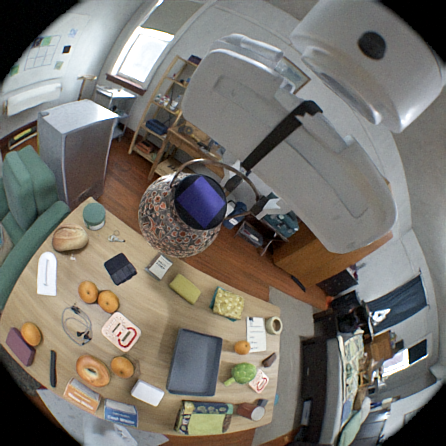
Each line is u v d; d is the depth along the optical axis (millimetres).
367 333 2224
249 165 112
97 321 288
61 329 179
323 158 80
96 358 208
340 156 70
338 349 1212
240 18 649
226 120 98
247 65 61
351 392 697
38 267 207
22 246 214
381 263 2528
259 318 692
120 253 473
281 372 1196
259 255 2301
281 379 1123
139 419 125
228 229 2194
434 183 667
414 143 747
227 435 405
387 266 2379
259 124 88
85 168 731
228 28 782
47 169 327
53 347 119
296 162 91
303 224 2245
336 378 903
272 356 564
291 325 1799
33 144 598
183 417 188
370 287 2637
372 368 957
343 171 76
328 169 82
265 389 425
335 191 88
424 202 1085
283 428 548
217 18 661
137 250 531
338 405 545
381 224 69
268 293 1929
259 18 619
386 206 59
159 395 226
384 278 2382
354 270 2487
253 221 2597
